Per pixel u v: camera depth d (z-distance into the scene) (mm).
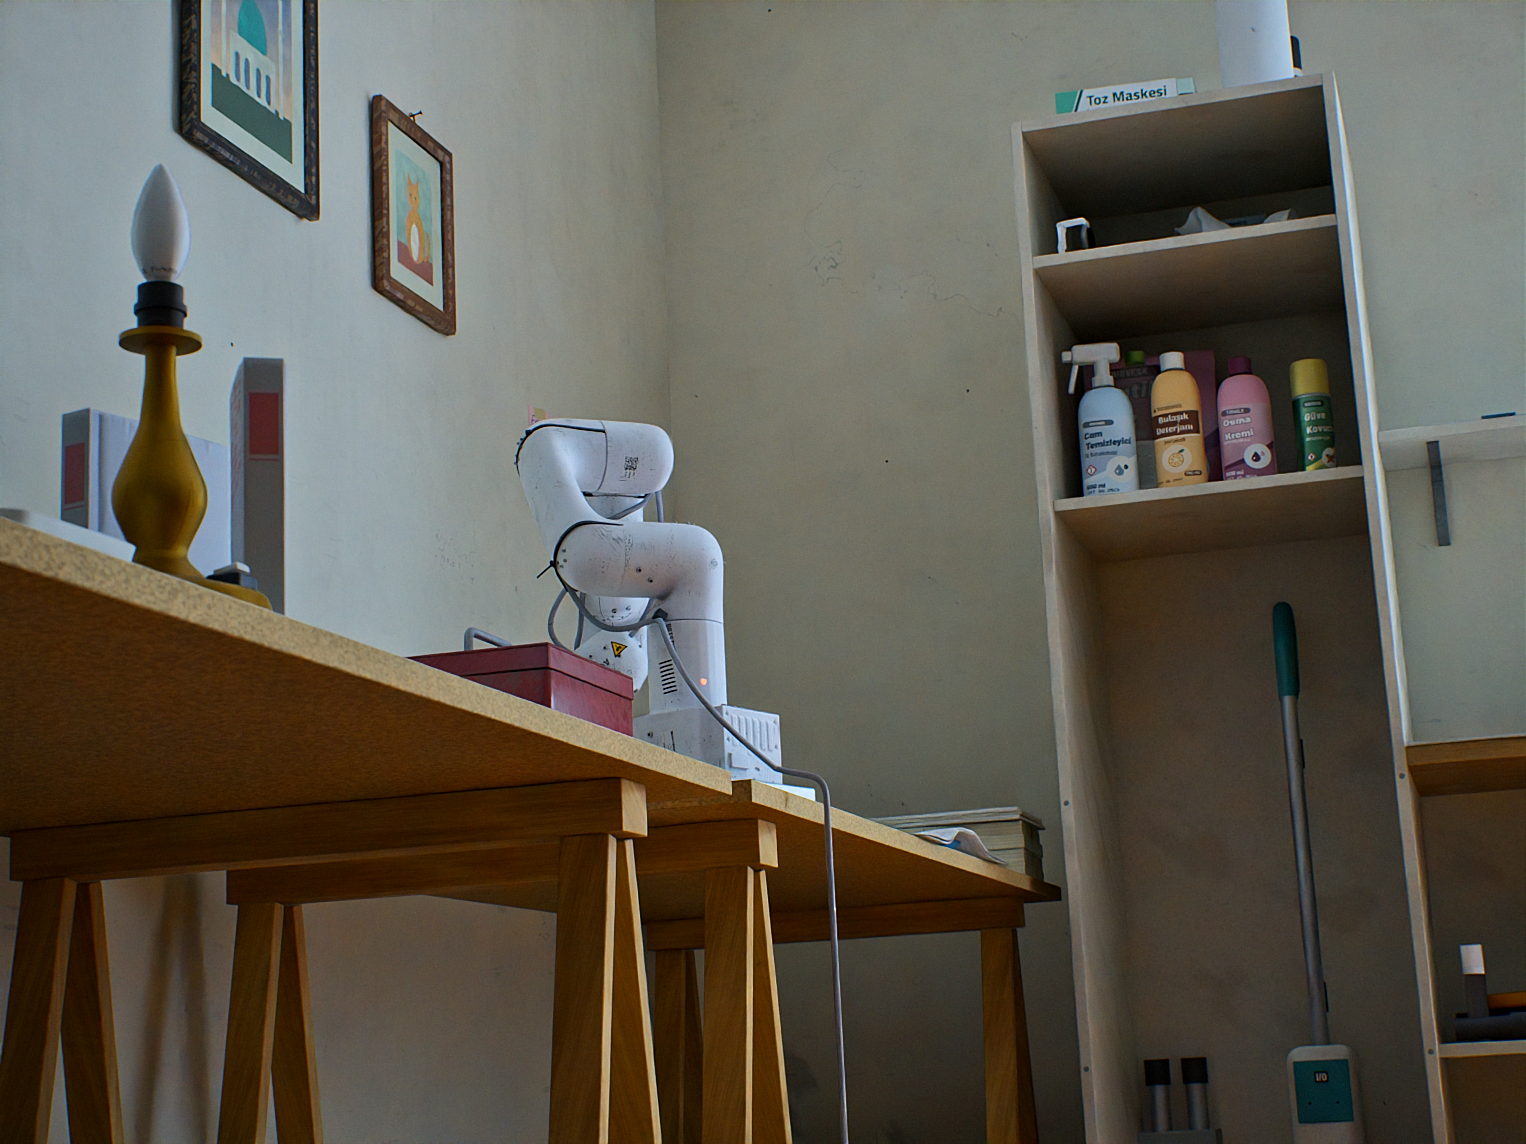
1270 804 3883
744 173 4389
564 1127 1927
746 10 4452
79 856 2150
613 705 2114
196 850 2117
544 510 2501
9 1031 2110
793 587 4207
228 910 2636
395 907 3035
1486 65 4031
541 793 2034
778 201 4358
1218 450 3886
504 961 3347
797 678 4173
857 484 4210
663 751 2017
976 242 4233
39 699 1507
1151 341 4089
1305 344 4012
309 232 3009
